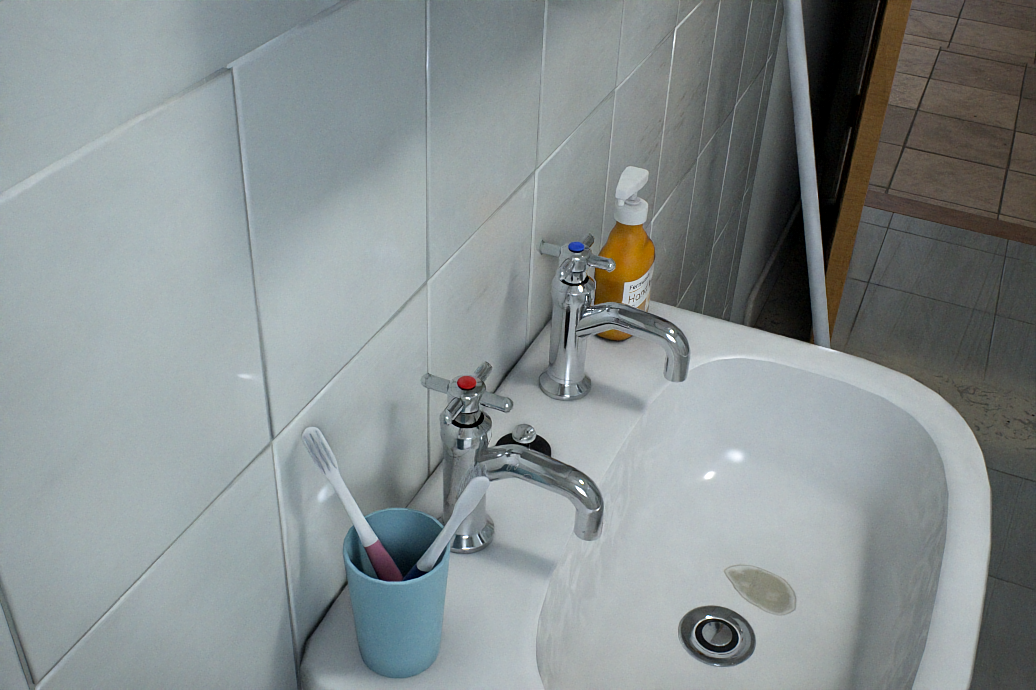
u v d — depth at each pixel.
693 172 1.602
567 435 0.991
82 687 0.575
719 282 2.062
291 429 0.710
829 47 2.662
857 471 1.096
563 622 0.920
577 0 0.977
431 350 0.887
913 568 0.988
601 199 1.210
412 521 0.770
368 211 0.726
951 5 4.560
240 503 0.675
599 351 1.094
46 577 0.525
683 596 1.023
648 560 1.051
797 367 1.092
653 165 1.380
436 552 0.721
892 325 2.649
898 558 1.029
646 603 1.012
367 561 0.777
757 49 1.802
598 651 0.961
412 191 0.778
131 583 0.591
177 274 0.557
